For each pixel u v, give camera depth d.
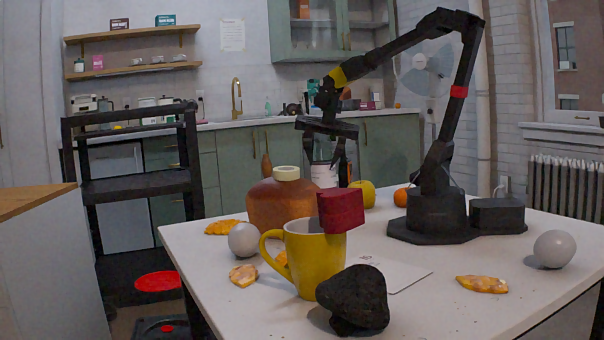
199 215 2.125
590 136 2.120
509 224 0.816
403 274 0.675
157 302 2.268
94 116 1.866
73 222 1.539
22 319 1.107
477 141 2.904
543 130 2.453
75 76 2.806
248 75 3.561
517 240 0.769
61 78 2.802
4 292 1.040
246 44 3.525
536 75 2.570
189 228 1.024
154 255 2.474
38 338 1.176
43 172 2.483
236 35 3.479
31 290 1.188
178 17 3.264
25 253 1.183
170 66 3.085
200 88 3.418
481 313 0.520
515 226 0.813
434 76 2.170
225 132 2.960
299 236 0.578
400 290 0.620
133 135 2.686
